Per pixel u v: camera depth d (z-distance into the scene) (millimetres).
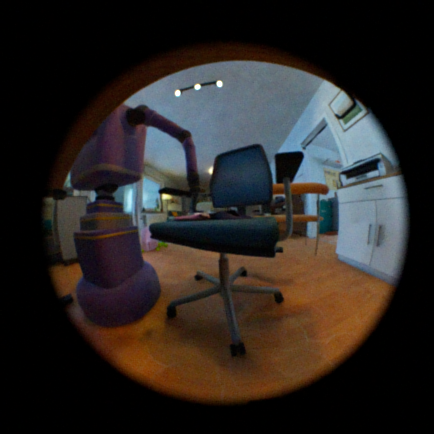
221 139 2135
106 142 187
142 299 331
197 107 1118
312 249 1073
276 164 254
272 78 513
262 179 601
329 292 356
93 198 1144
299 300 393
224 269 457
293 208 1724
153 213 3325
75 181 169
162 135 1643
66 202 350
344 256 585
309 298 380
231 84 707
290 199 343
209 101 1020
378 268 201
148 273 466
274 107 1061
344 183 545
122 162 308
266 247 168
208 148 2494
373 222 287
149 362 99
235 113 1317
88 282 203
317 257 832
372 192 273
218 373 113
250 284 632
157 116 311
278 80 521
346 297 256
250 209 6158
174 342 214
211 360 161
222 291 437
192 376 94
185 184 5532
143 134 398
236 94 892
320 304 309
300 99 728
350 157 554
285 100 850
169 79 476
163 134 1621
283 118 1276
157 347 170
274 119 1357
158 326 271
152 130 1395
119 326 184
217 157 776
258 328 291
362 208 381
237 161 717
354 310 159
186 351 186
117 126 200
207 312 403
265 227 164
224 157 765
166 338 223
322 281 472
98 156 183
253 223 179
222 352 195
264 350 185
